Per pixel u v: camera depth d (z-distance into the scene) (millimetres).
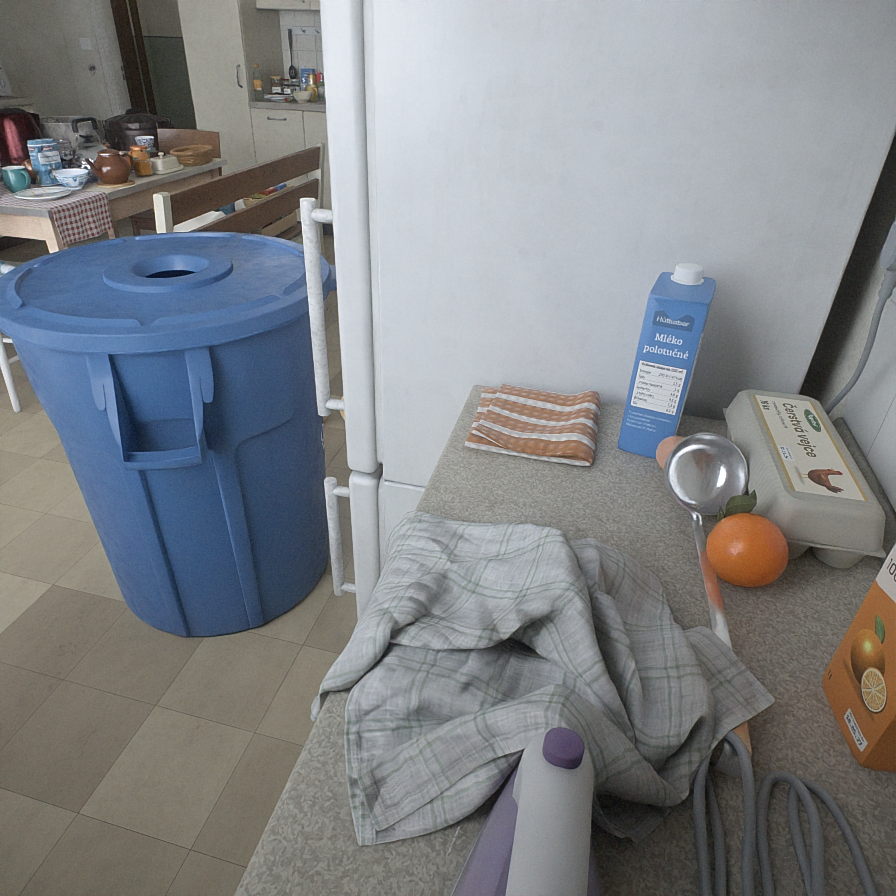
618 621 447
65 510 2010
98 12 4883
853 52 609
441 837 380
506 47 679
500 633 443
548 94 692
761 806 393
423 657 458
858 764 427
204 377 1171
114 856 1173
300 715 1432
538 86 690
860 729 424
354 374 944
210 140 3471
